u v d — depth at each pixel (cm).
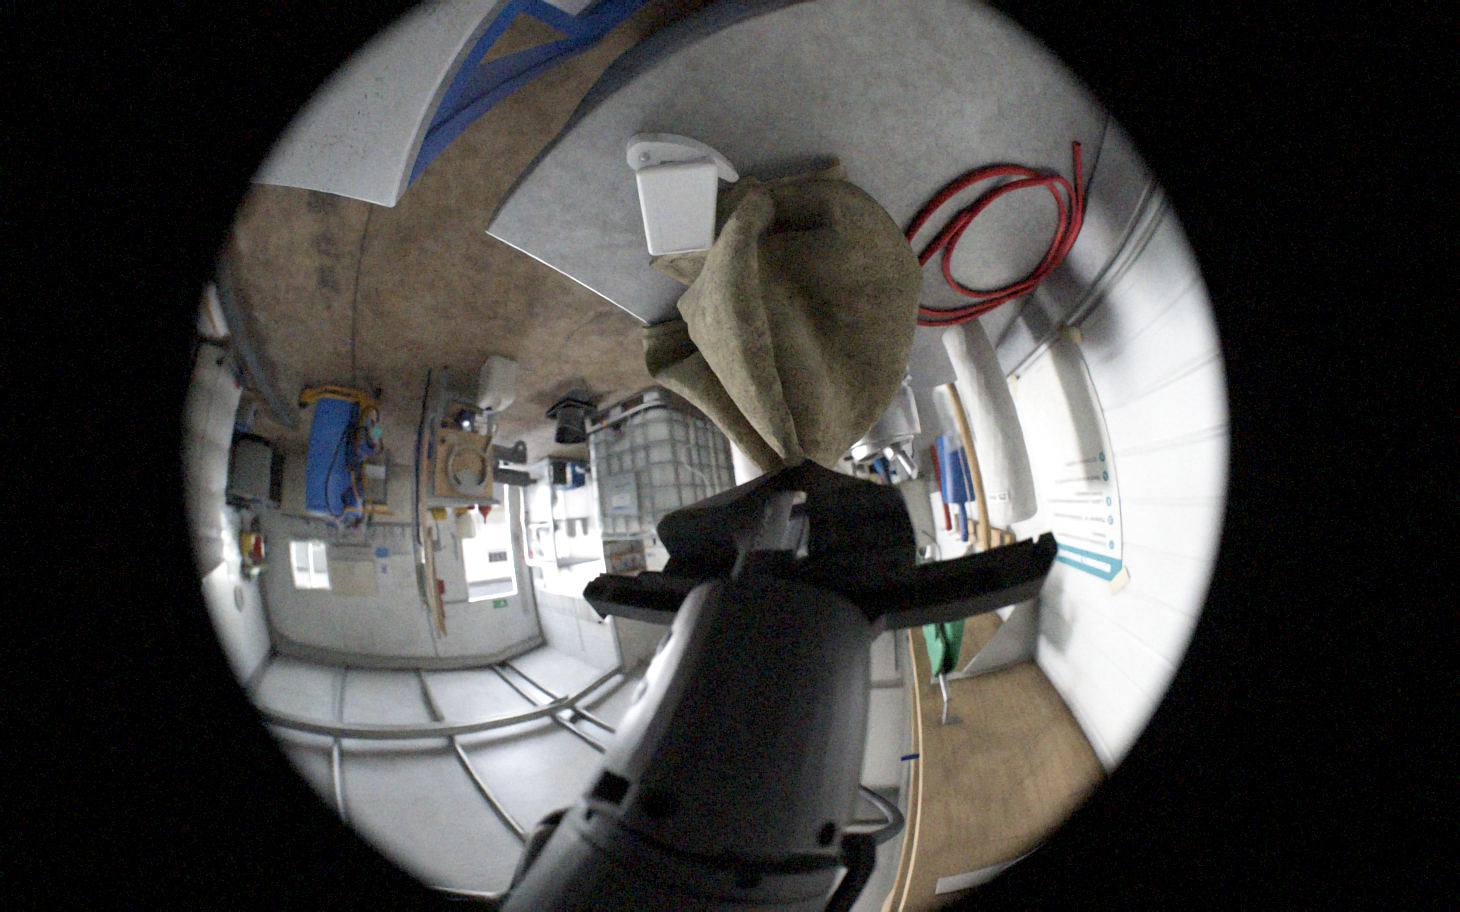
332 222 30.1
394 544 310.9
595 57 29.6
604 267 17.2
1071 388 18.0
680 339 26.1
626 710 287.5
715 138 9.7
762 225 12.5
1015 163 6.6
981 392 25.1
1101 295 9.0
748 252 11.7
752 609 5.7
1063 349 17.8
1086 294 10.8
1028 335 23.4
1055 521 24.0
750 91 7.2
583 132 8.2
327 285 49.2
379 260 58.8
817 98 7.2
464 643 356.0
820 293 15.1
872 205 10.1
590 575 424.7
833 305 15.1
